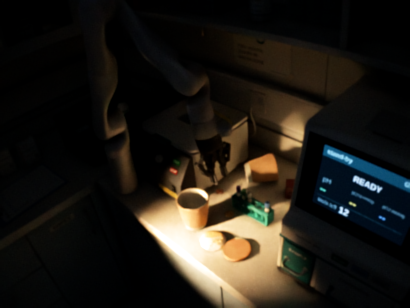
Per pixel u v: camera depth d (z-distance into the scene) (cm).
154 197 128.9
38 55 159.0
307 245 83.5
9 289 126.9
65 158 154.7
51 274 140.8
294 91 122.6
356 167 70.1
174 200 126.8
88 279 158.2
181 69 88.2
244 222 115.2
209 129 97.6
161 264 137.1
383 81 89.5
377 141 67.7
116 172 125.7
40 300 140.7
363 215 72.0
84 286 157.8
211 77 145.8
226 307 111.0
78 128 155.7
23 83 156.5
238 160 136.6
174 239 111.8
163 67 89.7
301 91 120.7
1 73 148.6
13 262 124.8
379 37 78.2
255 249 105.7
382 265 70.6
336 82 108.7
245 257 102.8
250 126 146.9
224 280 97.6
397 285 67.3
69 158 154.4
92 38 89.7
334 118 76.0
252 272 99.0
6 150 143.8
